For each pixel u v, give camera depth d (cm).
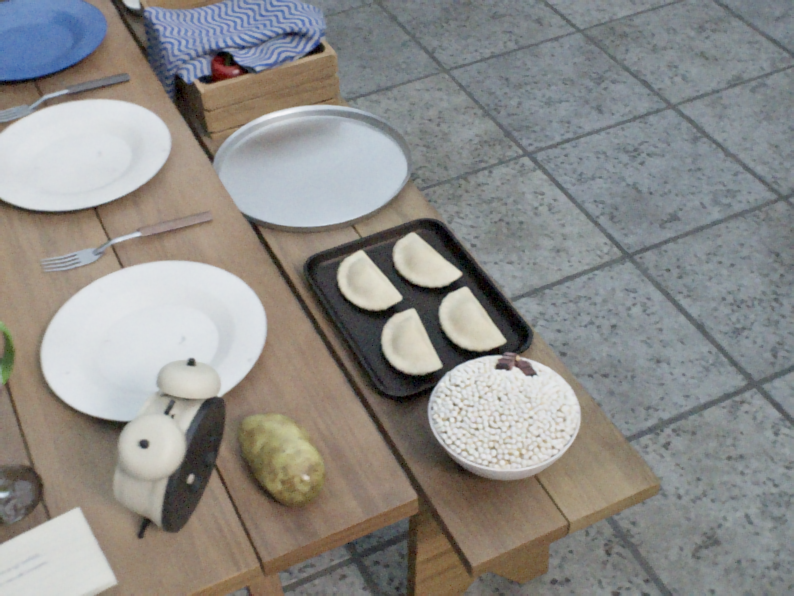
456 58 286.7
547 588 174.2
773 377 204.6
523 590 174.1
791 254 228.3
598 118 265.3
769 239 231.9
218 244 122.8
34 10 158.7
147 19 199.2
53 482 99.9
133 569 93.0
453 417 130.4
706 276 224.4
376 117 187.0
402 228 166.3
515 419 127.9
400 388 145.3
